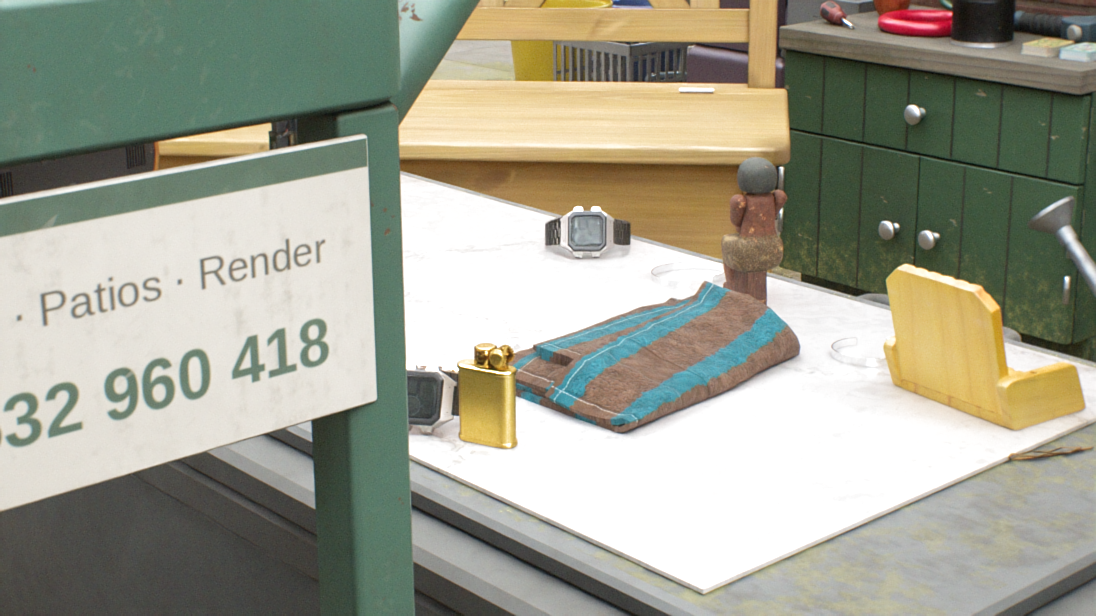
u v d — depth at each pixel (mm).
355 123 545
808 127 3146
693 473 1057
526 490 1036
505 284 1425
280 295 538
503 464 1073
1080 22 2923
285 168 530
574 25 2775
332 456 581
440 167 2445
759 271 1341
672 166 2407
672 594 917
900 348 1175
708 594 916
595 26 2772
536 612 937
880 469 1060
